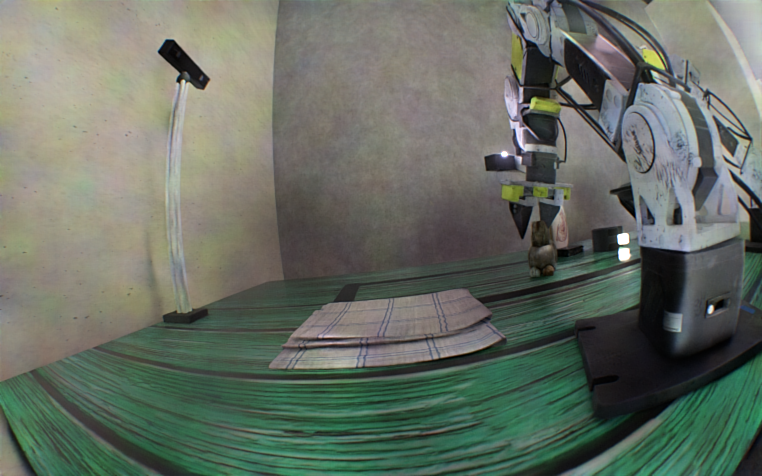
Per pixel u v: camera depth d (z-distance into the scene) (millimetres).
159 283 423
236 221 776
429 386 167
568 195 460
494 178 1079
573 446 75
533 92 387
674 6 582
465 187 1084
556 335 198
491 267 628
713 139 67
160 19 343
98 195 278
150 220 415
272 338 296
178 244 392
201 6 484
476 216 1082
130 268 349
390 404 151
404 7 1092
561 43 196
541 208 476
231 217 748
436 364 199
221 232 686
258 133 967
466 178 1083
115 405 107
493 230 1079
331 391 173
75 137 211
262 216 970
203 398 151
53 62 109
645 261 132
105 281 283
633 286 249
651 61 302
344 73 1101
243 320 382
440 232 1087
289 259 1107
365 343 248
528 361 170
